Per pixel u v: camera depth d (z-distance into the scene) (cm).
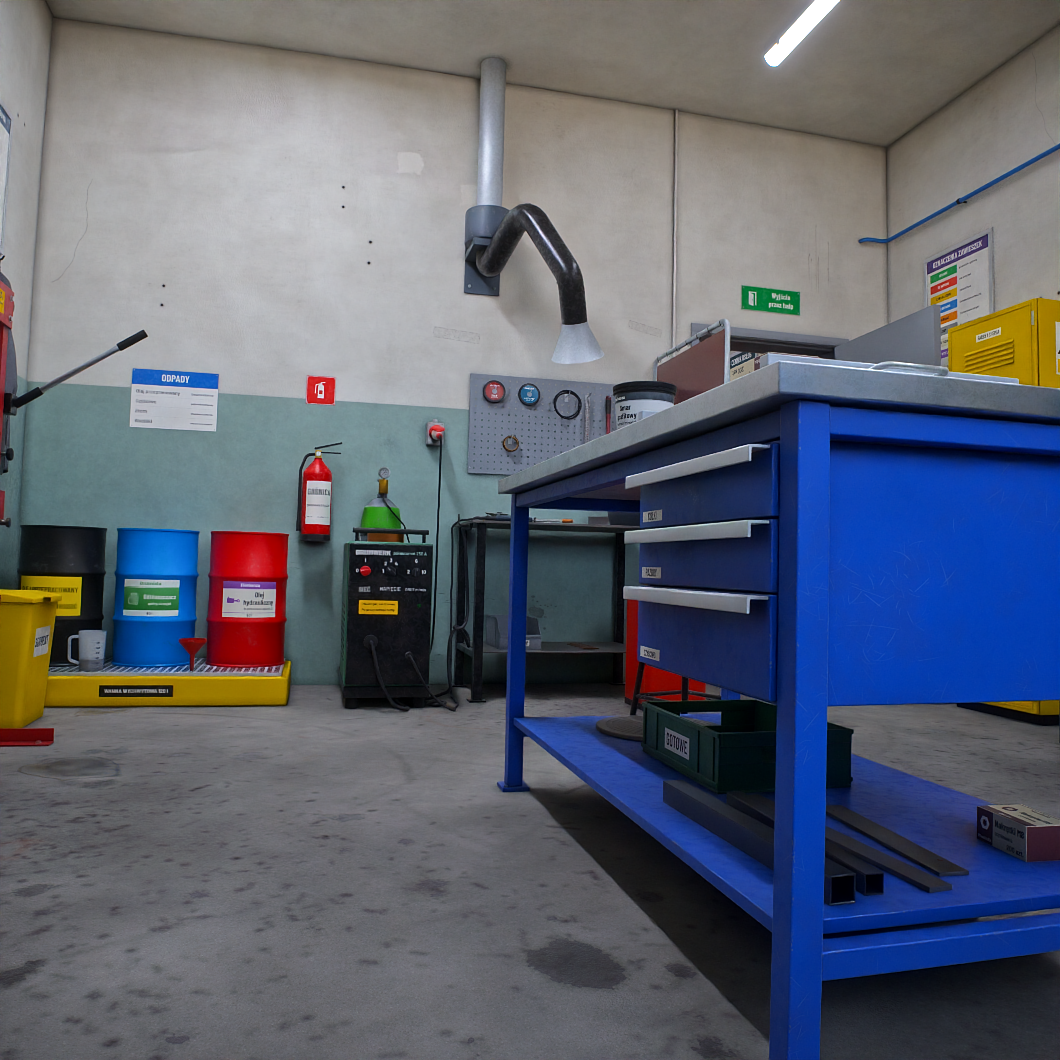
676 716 187.6
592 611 487.8
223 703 374.4
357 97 467.7
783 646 106.0
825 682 103.9
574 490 195.8
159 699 368.2
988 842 138.7
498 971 136.2
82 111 433.2
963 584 114.7
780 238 527.1
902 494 112.9
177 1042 112.5
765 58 448.7
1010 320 391.6
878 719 382.6
